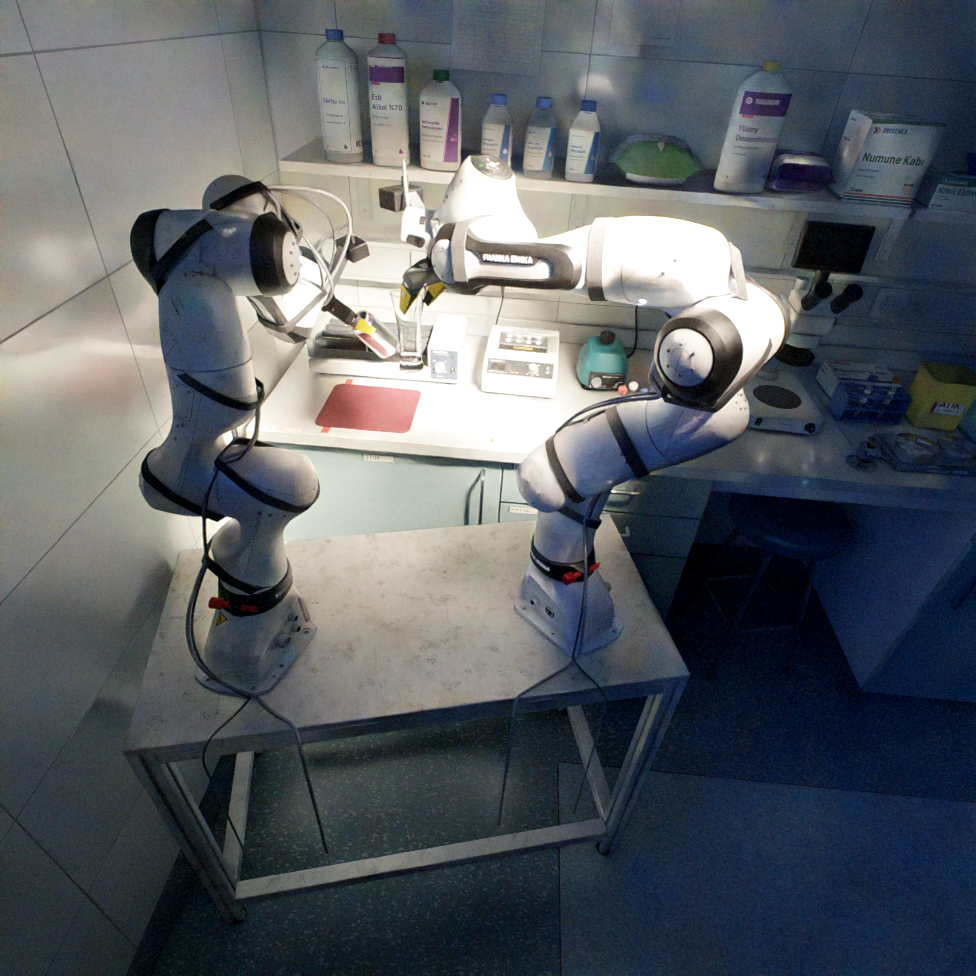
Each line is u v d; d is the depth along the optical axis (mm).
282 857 1546
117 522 1095
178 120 1173
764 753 1836
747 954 1440
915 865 1613
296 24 1456
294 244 841
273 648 1053
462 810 1659
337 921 1447
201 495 889
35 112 838
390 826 1617
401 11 1426
